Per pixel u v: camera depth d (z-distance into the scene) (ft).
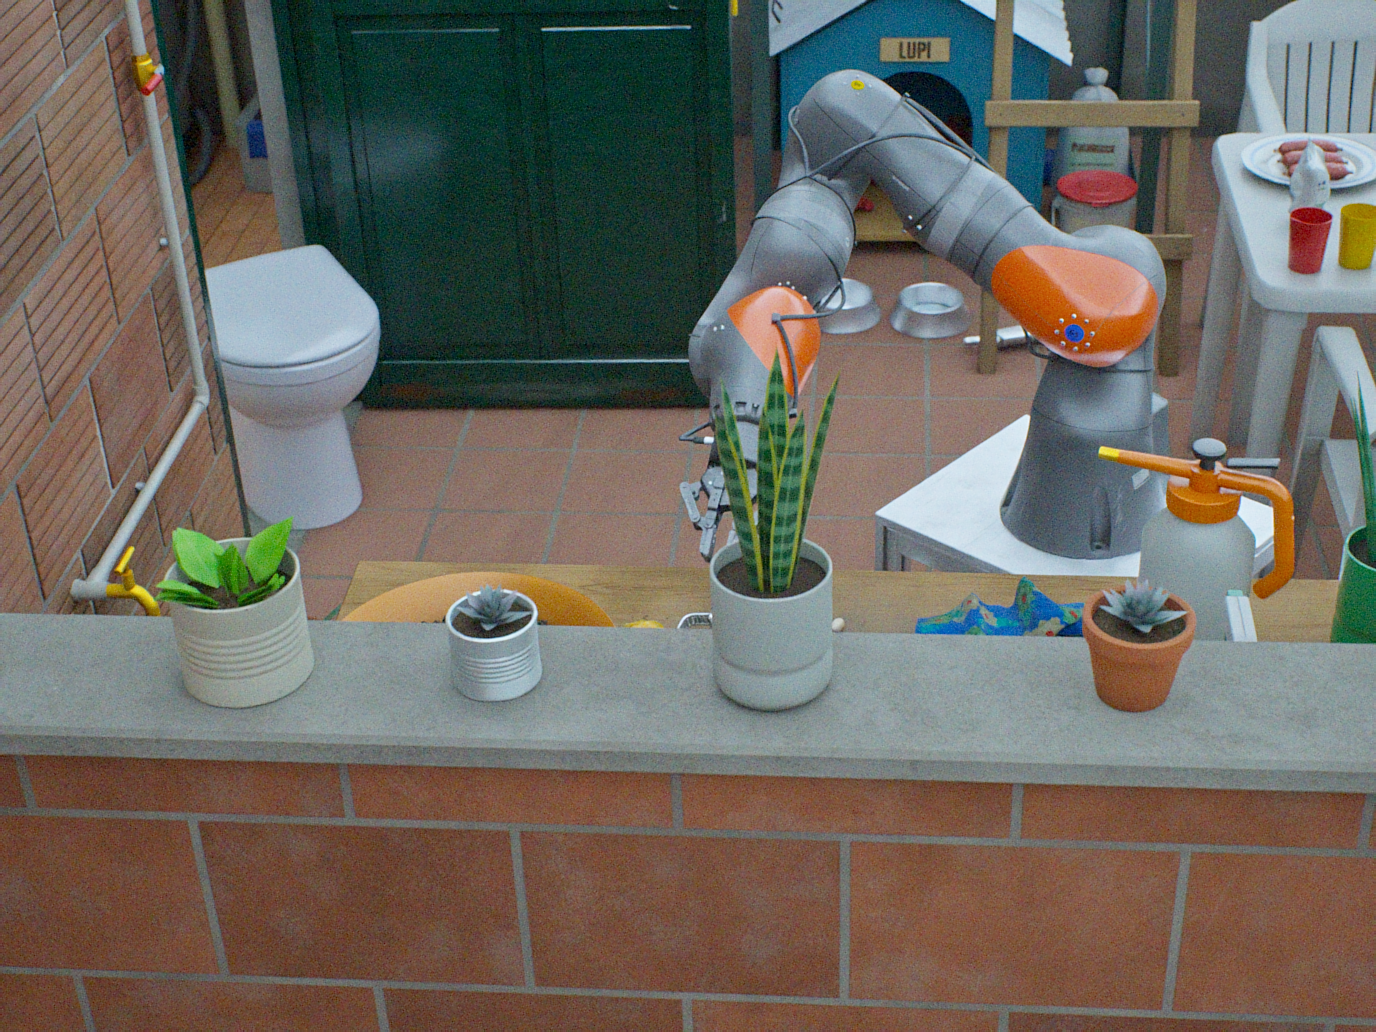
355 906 6.775
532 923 6.749
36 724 6.369
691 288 15.282
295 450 14.277
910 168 9.264
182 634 6.324
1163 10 15.936
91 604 10.700
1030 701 6.304
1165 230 15.734
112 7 10.793
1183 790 6.232
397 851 6.630
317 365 13.533
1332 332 11.895
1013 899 6.519
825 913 6.618
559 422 15.716
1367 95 15.477
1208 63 19.583
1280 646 6.497
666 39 14.279
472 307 15.456
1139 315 9.085
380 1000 6.997
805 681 6.230
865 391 15.966
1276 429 12.518
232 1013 7.091
